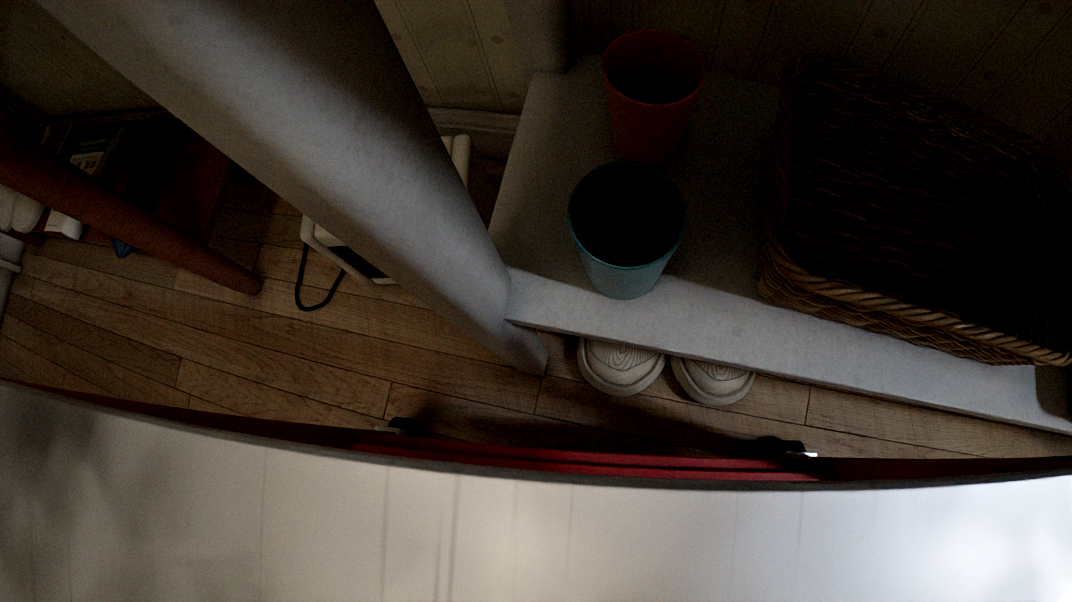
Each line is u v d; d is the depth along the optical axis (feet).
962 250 1.269
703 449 2.305
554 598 0.326
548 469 1.642
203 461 0.373
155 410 0.860
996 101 1.269
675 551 0.324
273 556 0.351
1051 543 0.279
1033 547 0.282
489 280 1.177
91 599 0.359
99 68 2.170
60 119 2.884
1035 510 0.289
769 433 2.264
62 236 2.372
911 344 1.240
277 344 2.625
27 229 2.391
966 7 0.997
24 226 2.350
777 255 1.009
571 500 0.338
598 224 1.299
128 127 2.458
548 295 1.380
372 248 0.817
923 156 1.232
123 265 2.903
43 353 2.883
